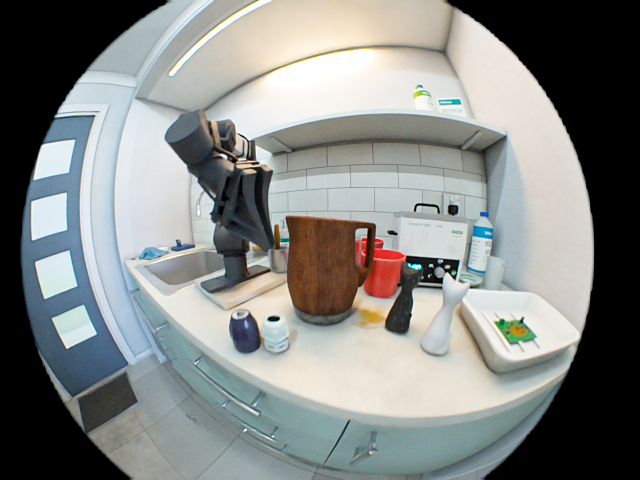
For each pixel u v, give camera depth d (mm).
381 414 99
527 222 180
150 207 797
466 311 195
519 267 219
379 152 548
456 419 64
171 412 460
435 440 94
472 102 267
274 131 508
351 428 148
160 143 732
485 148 319
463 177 424
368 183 598
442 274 317
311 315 249
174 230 1011
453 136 352
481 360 111
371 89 476
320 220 217
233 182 184
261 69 590
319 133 537
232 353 186
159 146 734
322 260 225
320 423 171
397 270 309
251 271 444
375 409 106
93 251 479
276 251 495
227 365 182
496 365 79
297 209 747
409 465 130
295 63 549
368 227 267
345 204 656
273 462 343
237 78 631
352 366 169
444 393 96
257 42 358
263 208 230
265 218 237
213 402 466
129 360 635
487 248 353
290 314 291
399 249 371
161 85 410
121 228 610
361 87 489
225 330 233
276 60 527
